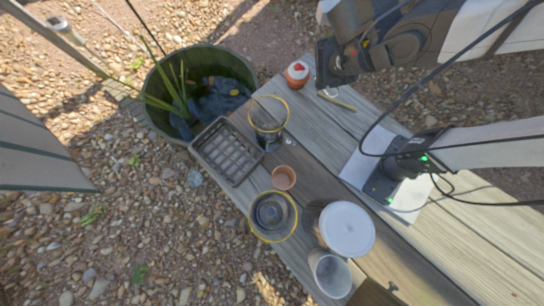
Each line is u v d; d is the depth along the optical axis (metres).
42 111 1.390
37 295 1.091
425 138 0.365
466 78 1.448
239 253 1.138
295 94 0.564
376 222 0.460
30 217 1.210
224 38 1.592
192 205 1.219
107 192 1.229
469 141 0.292
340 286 0.359
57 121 1.379
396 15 0.269
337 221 0.301
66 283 1.118
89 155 1.302
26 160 0.345
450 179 0.489
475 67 1.462
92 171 1.270
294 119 0.541
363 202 0.478
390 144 0.499
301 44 1.565
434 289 0.426
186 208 1.210
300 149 0.514
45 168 0.359
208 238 1.162
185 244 1.155
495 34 0.200
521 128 0.259
